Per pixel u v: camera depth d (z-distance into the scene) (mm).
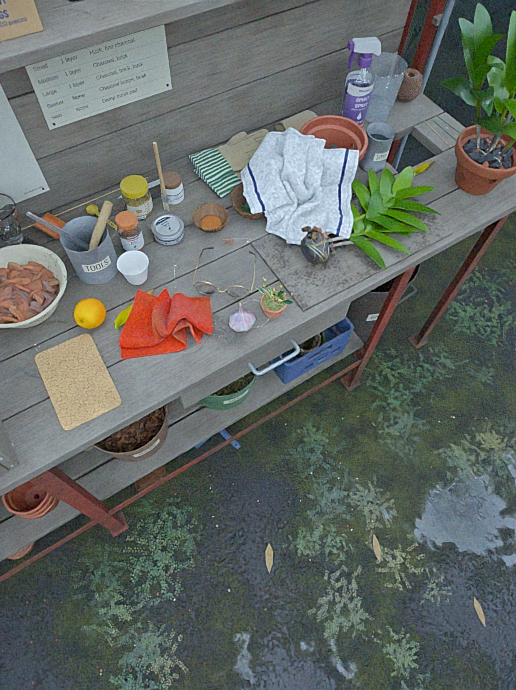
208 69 1159
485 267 2279
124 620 1537
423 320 2123
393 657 1513
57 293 1064
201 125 1273
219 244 1187
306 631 1539
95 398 977
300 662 1499
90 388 988
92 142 1136
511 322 2133
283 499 1734
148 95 1119
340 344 1652
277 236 1193
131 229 1147
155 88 1116
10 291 1027
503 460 1826
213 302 1104
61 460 938
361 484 1769
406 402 1930
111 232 1193
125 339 1022
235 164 1280
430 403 1934
